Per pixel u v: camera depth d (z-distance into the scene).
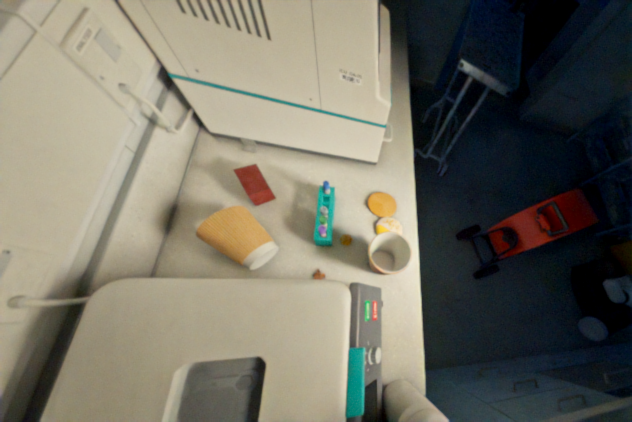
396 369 0.509
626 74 2.123
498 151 2.288
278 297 0.297
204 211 0.479
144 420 0.224
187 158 0.493
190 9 0.309
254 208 0.514
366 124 0.509
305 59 0.375
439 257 1.669
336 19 0.326
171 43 0.346
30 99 0.230
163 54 0.360
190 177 0.490
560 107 2.448
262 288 0.294
